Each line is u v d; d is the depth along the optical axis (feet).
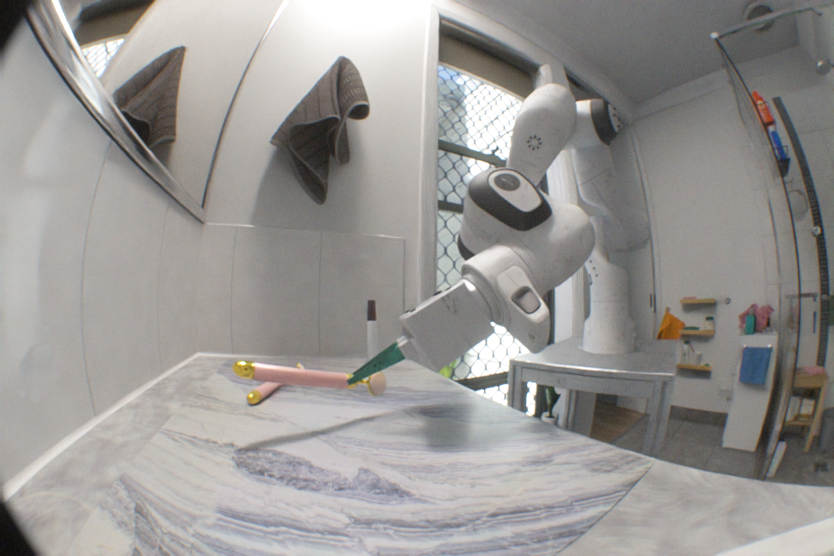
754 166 2.970
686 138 4.392
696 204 4.417
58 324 0.261
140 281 0.791
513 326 0.941
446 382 1.445
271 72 1.848
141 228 0.771
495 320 1.002
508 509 0.442
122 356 0.601
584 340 2.346
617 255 11.838
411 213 2.438
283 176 1.929
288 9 1.867
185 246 1.312
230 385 1.063
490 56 3.453
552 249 0.969
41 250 0.194
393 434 0.823
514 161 1.530
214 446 0.540
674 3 1.996
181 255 1.259
